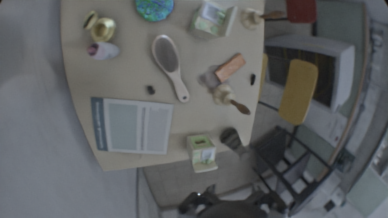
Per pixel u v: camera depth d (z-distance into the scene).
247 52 0.429
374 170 0.590
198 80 0.436
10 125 0.104
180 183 1.804
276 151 1.786
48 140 0.238
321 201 1.263
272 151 1.747
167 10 0.293
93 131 0.411
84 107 0.365
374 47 0.476
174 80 0.391
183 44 0.370
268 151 1.711
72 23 0.233
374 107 0.715
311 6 0.339
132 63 0.356
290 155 2.030
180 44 0.368
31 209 0.107
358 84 0.742
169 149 0.533
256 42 0.418
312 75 0.527
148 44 0.344
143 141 0.481
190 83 0.434
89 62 0.311
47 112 0.244
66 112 0.344
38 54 0.181
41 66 0.204
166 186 1.764
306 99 0.588
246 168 2.078
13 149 0.106
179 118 0.482
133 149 0.485
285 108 0.731
